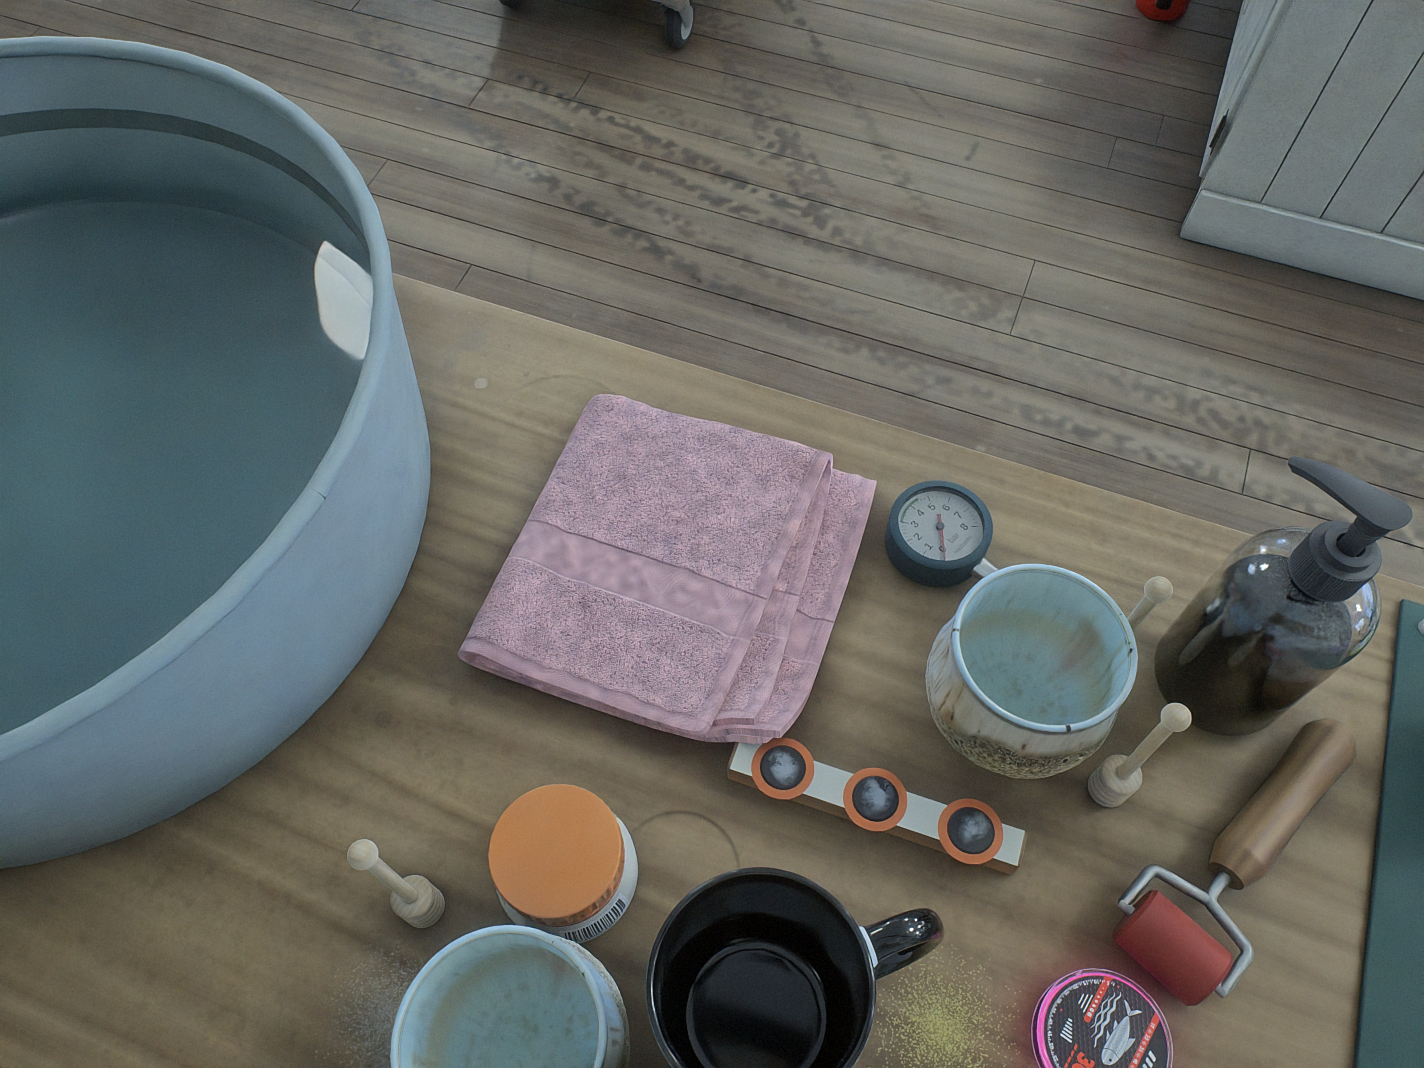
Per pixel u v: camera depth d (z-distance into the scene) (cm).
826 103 211.3
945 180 200.8
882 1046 50.9
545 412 68.7
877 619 61.5
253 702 52.6
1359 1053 50.1
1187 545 63.5
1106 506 64.9
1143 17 222.5
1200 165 201.8
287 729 57.2
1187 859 54.8
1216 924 53.3
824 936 47.2
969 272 189.9
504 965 50.0
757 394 69.2
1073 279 188.8
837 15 224.2
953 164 202.9
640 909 54.0
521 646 59.0
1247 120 171.6
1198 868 54.6
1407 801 55.7
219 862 55.4
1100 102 210.4
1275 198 180.9
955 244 193.1
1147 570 62.7
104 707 43.7
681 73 216.1
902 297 187.4
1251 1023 51.2
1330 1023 51.1
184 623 44.8
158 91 64.8
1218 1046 50.7
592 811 51.0
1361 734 57.9
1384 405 175.1
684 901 42.6
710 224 196.3
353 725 58.9
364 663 60.6
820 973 51.5
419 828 56.1
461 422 68.5
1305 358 179.9
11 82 64.8
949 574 60.6
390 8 227.2
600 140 207.2
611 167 203.7
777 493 63.7
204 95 63.8
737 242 194.1
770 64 217.1
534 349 71.2
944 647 53.0
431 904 51.9
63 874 55.2
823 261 191.6
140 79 64.4
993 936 53.2
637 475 64.4
